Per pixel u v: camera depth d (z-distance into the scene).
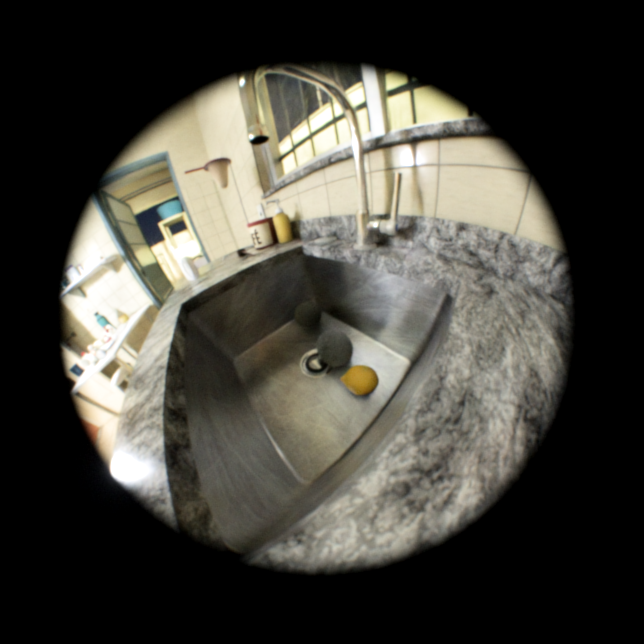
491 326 0.084
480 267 0.166
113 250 0.602
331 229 0.398
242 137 0.388
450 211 0.173
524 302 0.089
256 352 0.415
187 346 0.192
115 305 0.759
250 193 0.647
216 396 0.182
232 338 0.378
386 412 0.186
